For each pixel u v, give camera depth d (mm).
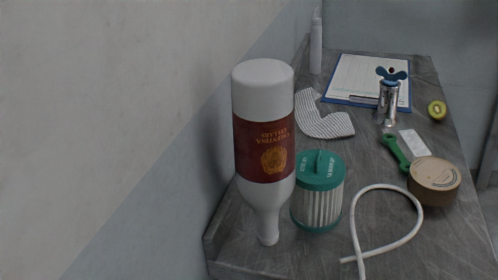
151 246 347
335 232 536
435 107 815
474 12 1466
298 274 468
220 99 517
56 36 222
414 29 1555
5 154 187
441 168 608
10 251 190
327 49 1242
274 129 415
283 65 438
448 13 1495
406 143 743
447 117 828
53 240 222
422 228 533
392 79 790
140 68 321
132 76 309
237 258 494
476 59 1530
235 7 552
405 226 539
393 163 686
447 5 1485
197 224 459
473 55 1527
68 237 235
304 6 1163
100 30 265
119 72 291
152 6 333
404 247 502
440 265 468
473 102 1598
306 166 539
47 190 217
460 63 1554
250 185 443
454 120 1651
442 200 567
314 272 470
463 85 1584
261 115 406
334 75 1046
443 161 625
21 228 197
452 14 1493
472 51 1523
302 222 541
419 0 1508
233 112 430
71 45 236
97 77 265
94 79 261
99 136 269
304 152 571
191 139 432
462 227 527
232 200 545
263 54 726
